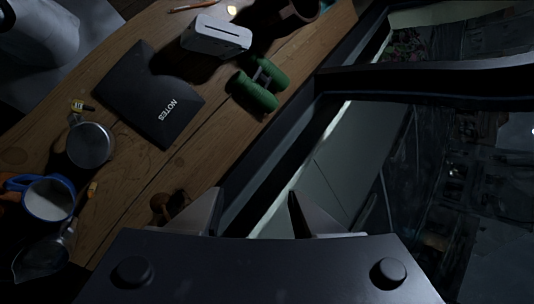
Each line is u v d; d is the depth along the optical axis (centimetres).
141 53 36.9
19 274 23.3
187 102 45.4
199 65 46.2
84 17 38.6
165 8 38.1
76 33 37.6
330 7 66.8
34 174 26.8
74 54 39.2
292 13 39.0
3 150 25.2
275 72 54.1
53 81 37.8
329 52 73.6
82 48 40.5
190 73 45.4
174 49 41.8
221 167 55.6
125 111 37.6
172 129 44.5
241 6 48.8
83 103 32.5
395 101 52.7
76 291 62.1
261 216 71.4
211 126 51.5
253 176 59.9
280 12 37.4
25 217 26.4
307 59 67.2
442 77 36.8
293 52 62.8
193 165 50.6
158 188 46.1
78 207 34.9
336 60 73.2
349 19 78.3
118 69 34.9
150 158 43.7
